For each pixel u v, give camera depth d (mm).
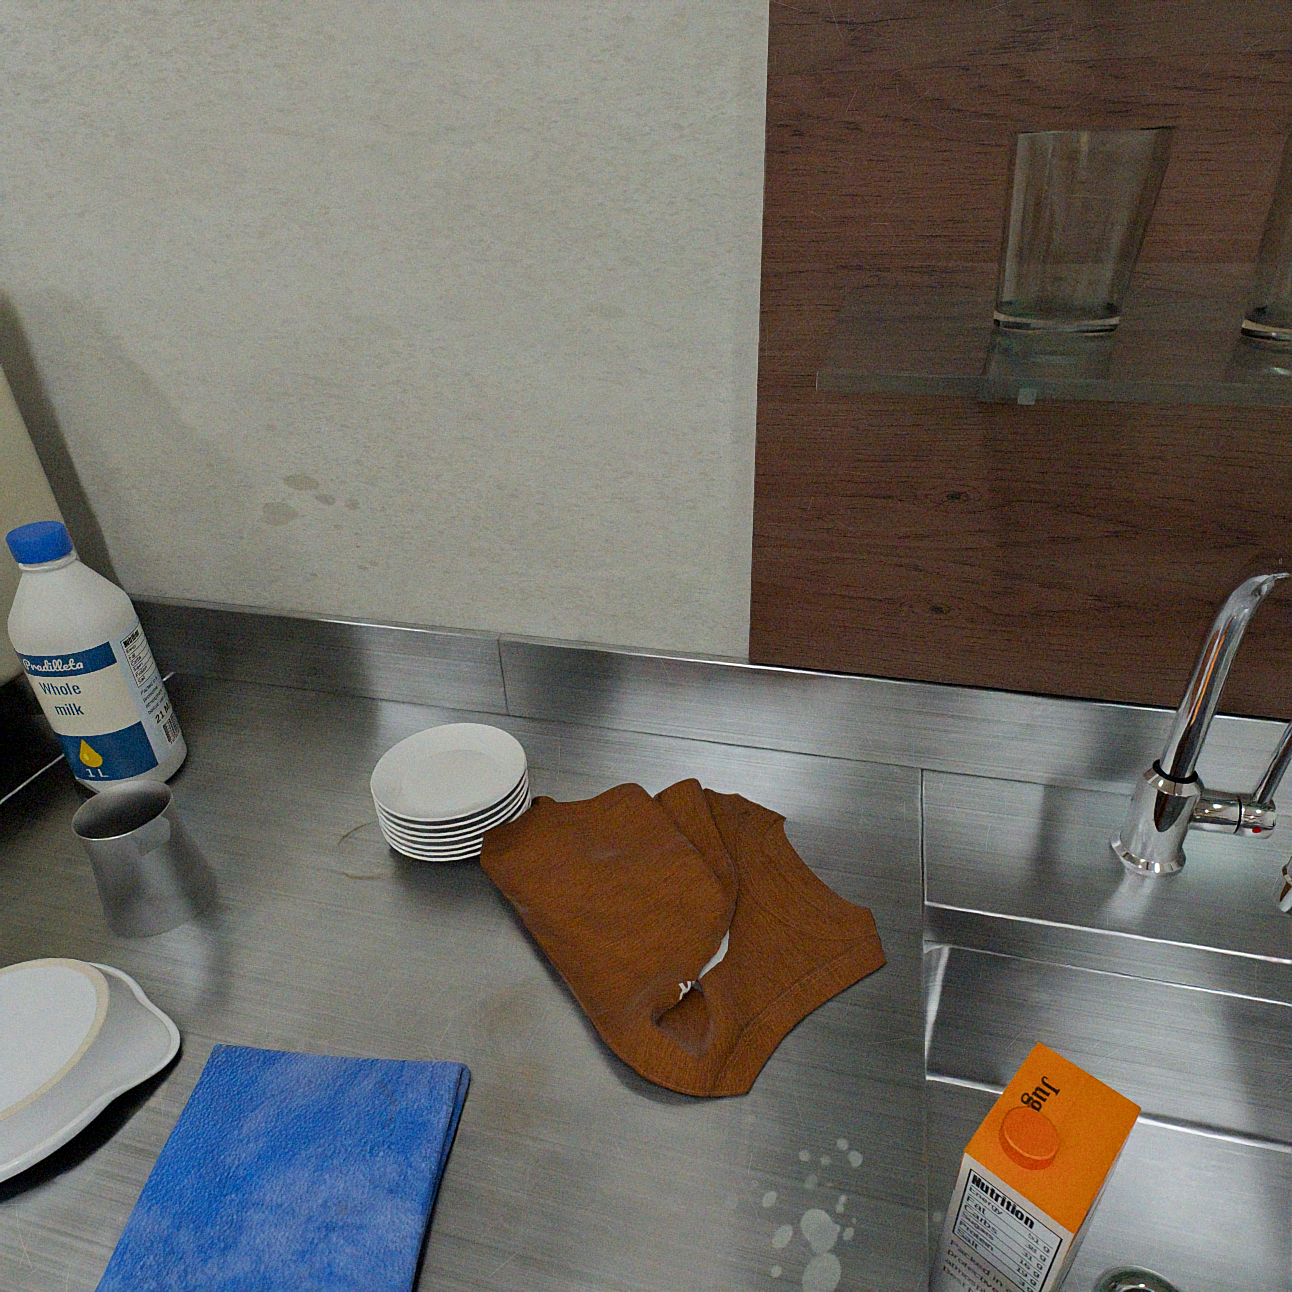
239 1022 577
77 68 679
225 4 629
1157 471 609
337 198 680
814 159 565
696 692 800
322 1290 430
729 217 617
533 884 666
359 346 738
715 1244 454
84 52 671
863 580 705
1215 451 593
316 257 708
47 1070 508
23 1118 487
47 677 710
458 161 643
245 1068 538
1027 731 735
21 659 708
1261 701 673
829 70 539
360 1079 528
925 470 648
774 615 742
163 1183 478
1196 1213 641
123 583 950
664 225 630
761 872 674
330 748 835
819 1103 517
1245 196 520
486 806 666
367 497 814
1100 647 684
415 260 689
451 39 604
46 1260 457
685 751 814
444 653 852
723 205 614
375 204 675
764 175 578
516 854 693
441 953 621
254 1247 448
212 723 877
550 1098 525
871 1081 528
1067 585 665
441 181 654
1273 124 500
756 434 667
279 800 771
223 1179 479
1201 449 595
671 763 799
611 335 680
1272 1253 617
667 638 809
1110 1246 624
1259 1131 680
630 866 661
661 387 691
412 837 670
